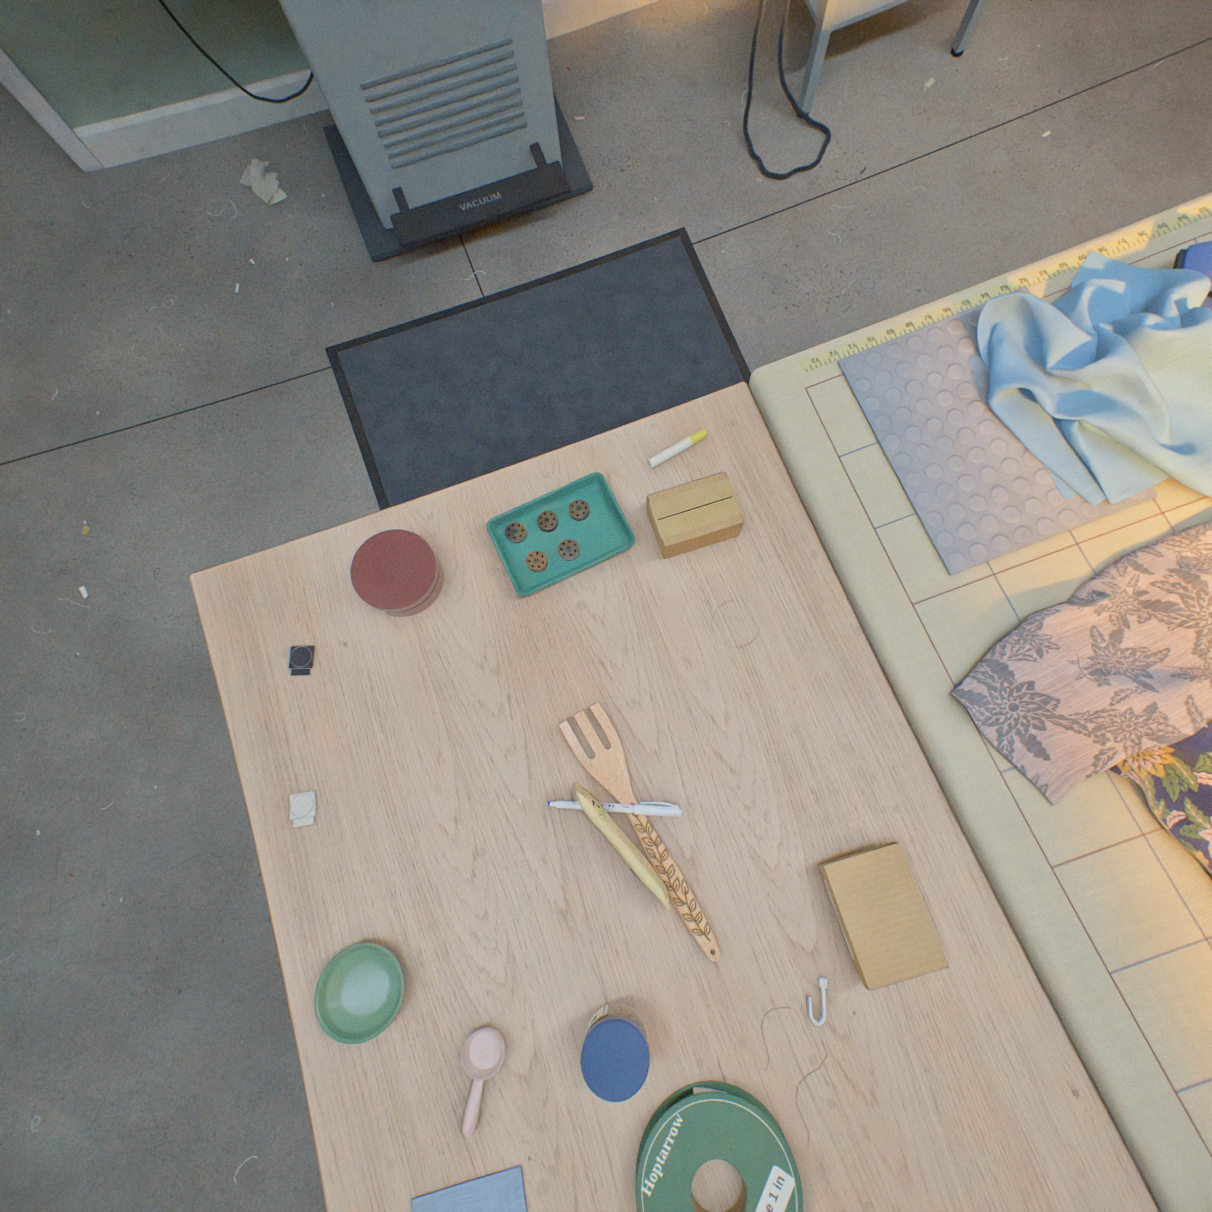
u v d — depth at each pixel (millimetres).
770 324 1992
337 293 2040
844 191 2083
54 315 2032
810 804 863
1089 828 833
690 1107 767
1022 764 846
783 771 872
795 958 825
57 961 1655
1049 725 841
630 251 2051
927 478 932
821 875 844
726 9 2232
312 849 864
